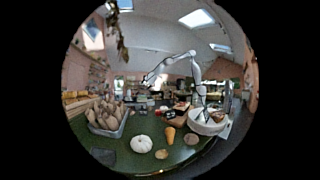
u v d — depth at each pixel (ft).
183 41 10.511
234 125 1.727
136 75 15.217
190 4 1.689
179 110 1.580
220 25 2.210
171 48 11.802
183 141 0.717
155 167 0.242
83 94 0.642
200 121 0.784
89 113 0.520
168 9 3.505
